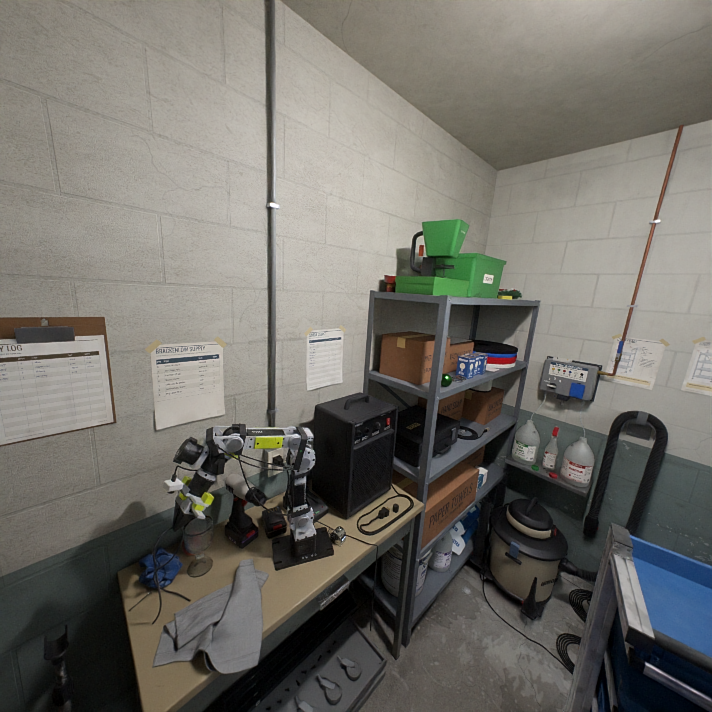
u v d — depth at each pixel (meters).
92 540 0.946
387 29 1.094
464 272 1.583
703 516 1.676
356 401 1.410
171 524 1.099
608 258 1.837
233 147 0.999
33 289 0.759
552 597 1.971
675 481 1.736
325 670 1.460
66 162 0.756
